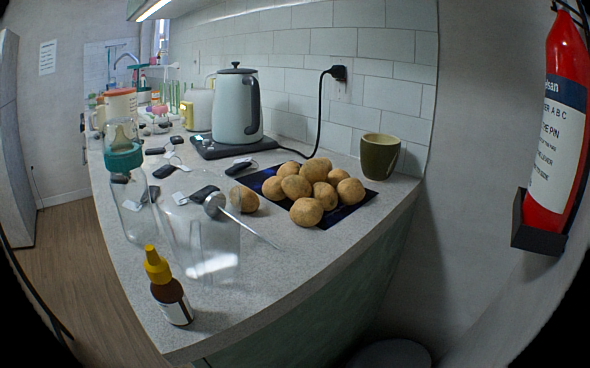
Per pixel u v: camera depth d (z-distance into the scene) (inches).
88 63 66.21
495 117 16.41
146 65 54.15
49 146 58.13
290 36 30.03
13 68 33.95
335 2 24.96
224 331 7.81
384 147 19.83
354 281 15.99
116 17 69.88
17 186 34.20
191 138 28.93
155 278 6.72
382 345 20.88
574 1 3.69
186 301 7.64
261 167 24.06
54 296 23.85
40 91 51.62
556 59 5.91
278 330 10.66
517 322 6.12
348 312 17.72
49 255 36.32
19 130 44.58
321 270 11.85
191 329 7.43
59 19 50.54
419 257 22.98
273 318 9.96
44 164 56.45
